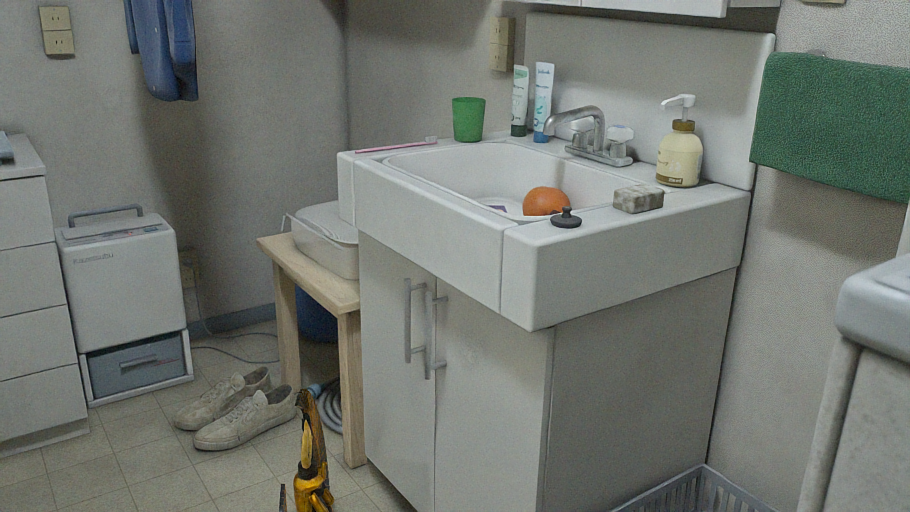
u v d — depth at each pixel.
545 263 1.035
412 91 2.132
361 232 1.544
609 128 1.395
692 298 1.271
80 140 2.063
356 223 1.460
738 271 1.331
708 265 1.260
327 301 1.658
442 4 1.931
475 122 1.558
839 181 1.058
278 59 2.313
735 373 1.378
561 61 1.572
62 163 2.054
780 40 1.182
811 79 1.072
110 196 2.153
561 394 1.149
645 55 1.384
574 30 1.523
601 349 1.171
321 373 2.241
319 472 1.320
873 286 0.514
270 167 2.406
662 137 1.387
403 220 1.301
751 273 1.309
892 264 0.545
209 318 2.438
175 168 2.235
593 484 1.271
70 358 1.822
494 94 1.821
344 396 1.760
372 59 2.290
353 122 2.475
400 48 2.143
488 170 1.601
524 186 1.566
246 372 2.238
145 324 2.054
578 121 1.463
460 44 1.898
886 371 0.517
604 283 1.119
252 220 2.425
